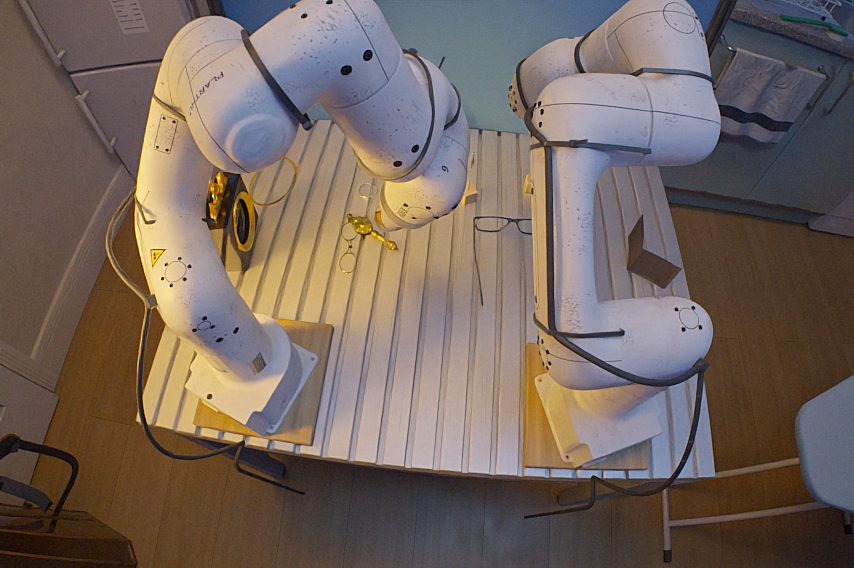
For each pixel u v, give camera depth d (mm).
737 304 1531
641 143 335
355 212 803
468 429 631
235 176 690
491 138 902
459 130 480
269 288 726
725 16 590
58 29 1077
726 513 1166
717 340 1458
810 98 1071
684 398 637
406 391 646
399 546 1153
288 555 1130
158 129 374
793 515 1141
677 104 325
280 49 266
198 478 1224
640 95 323
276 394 560
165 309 390
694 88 324
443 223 792
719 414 1326
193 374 557
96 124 1380
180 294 384
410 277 738
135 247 1631
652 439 608
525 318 709
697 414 381
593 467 575
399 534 1169
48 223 1291
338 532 1168
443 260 755
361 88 309
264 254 758
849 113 1138
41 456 1213
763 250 1660
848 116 1149
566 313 356
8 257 1123
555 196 343
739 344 1450
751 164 1434
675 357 369
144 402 625
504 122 892
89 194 1490
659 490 428
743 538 1122
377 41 289
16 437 822
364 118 339
